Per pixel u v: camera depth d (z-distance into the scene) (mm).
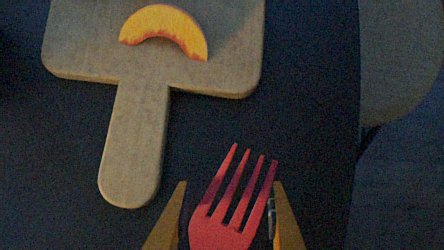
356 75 316
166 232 159
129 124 353
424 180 956
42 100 400
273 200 170
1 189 392
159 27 351
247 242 178
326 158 311
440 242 895
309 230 302
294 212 310
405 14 532
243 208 178
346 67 321
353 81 316
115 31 374
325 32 333
